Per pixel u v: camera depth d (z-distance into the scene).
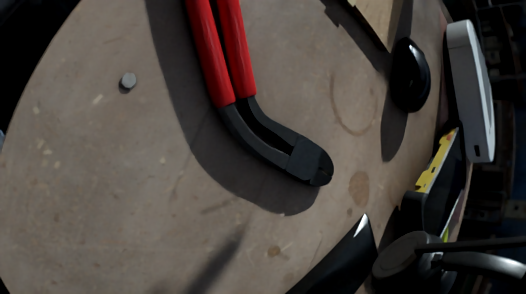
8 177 0.094
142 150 0.143
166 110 0.151
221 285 0.167
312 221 0.212
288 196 0.198
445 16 0.464
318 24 0.219
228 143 0.173
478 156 0.406
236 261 0.174
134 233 0.138
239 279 0.175
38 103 0.107
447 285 0.119
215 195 0.167
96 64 0.127
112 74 0.133
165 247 0.148
